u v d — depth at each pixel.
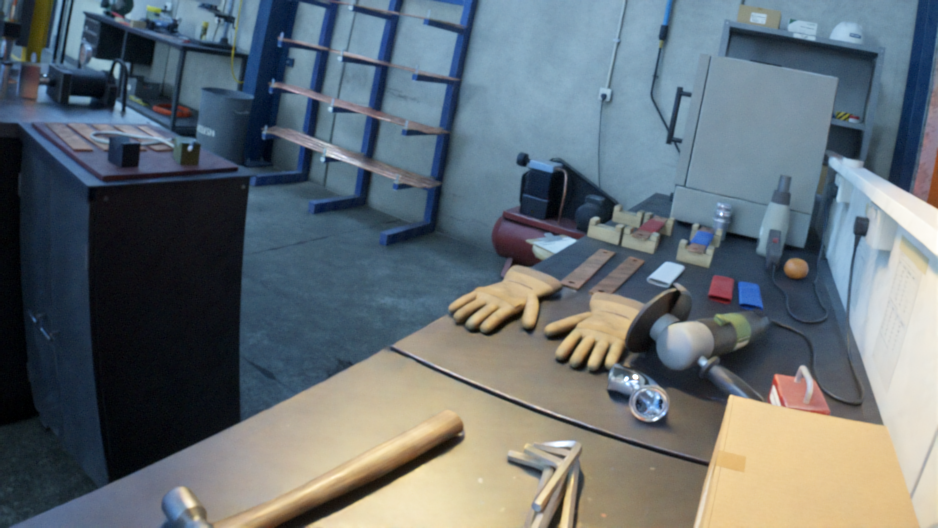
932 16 2.884
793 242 1.709
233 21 4.322
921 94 2.863
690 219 1.792
